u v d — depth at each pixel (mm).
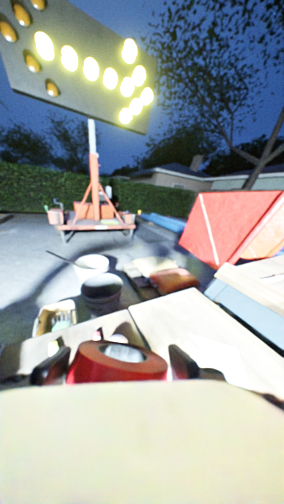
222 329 295
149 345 249
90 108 1457
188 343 258
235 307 428
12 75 1155
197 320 310
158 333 271
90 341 116
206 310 342
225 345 261
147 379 73
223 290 456
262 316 365
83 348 95
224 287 451
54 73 1229
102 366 75
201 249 727
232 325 307
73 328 264
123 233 3020
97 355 87
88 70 1285
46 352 222
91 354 87
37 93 1263
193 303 361
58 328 825
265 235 700
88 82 1338
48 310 927
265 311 356
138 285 1223
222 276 436
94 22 1144
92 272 1069
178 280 1103
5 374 191
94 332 252
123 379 70
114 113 1556
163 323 294
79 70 1271
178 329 284
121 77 1400
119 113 1572
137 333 267
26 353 218
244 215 495
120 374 72
